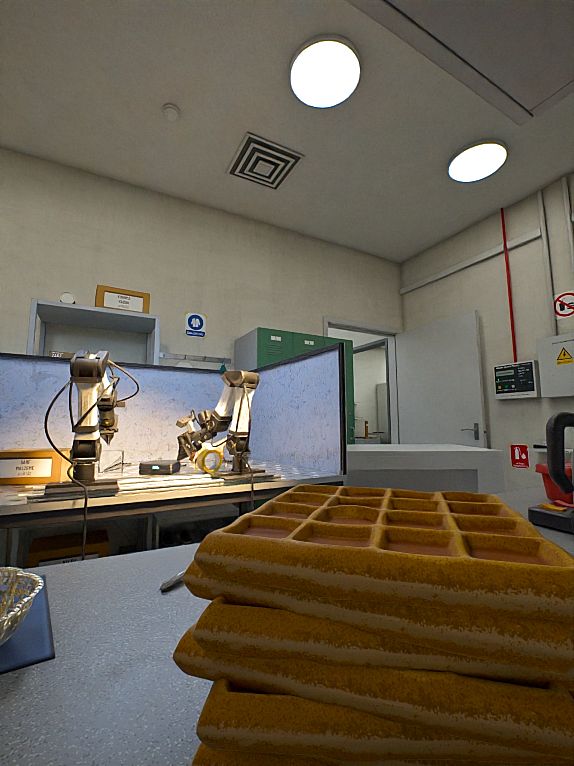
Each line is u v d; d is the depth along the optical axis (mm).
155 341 2314
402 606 140
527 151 2455
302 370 1895
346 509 223
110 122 2216
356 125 2254
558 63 369
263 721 138
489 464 1832
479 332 3285
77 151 2452
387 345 4335
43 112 2131
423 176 2725
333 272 3711
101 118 2185
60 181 2561
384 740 133
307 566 150
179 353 2853
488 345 3201
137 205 2812
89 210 2637
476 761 135
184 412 2277
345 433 1557
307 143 2404
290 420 1972
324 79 1889
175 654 162
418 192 2918
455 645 131
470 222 3351
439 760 137
